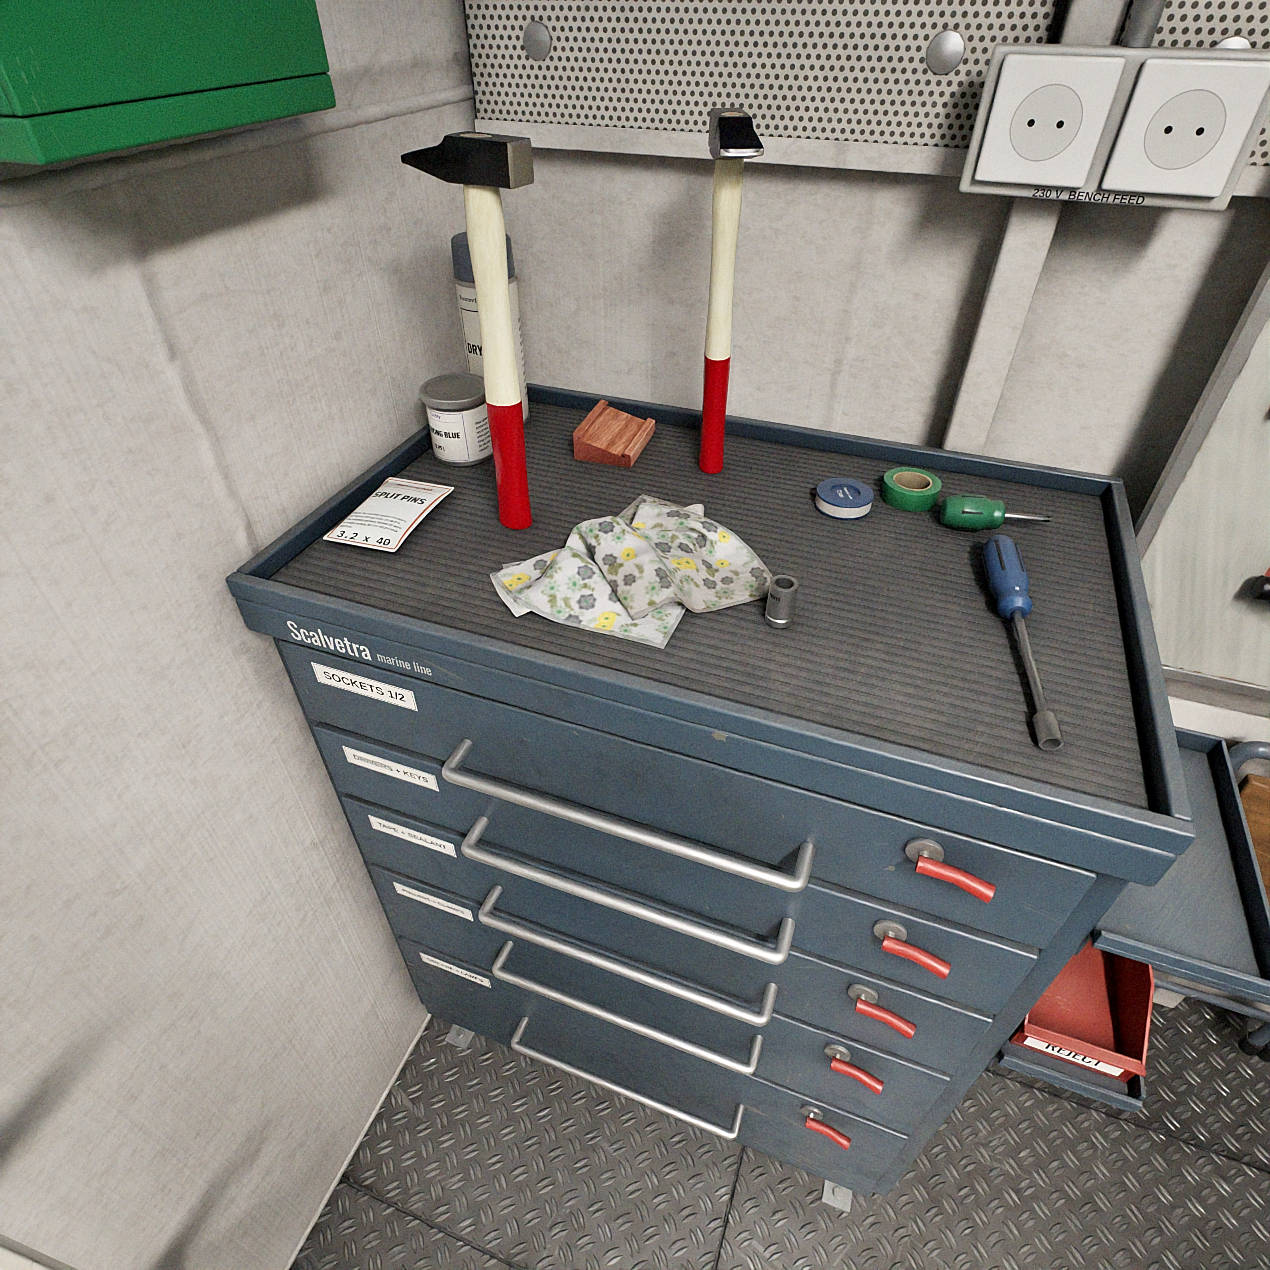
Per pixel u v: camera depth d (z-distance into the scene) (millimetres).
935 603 651
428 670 625
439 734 682
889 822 545
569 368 1007
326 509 732
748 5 687
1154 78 563
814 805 562
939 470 825
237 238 594
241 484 654
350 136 677
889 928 616
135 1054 692
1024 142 611
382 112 702
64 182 468
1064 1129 1173
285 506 708
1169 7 597
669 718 558
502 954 891
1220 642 817
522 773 673
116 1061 673
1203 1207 1099
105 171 489
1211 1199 1106
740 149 587
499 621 633
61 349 492
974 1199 1106
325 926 932
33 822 549
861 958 664
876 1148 897
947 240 769
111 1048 664
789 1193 1111
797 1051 815
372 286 748
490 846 784
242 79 463
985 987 625
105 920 627
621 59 747
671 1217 1090
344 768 785
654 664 593
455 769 647
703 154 770
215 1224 864
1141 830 466
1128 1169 1134
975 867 542
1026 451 867
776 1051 833
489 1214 1092
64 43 370
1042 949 596
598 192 859
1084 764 519
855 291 828
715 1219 1088
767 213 812
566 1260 1053
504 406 654
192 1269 844
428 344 854
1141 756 525
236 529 660
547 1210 1096
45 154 374
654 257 881
